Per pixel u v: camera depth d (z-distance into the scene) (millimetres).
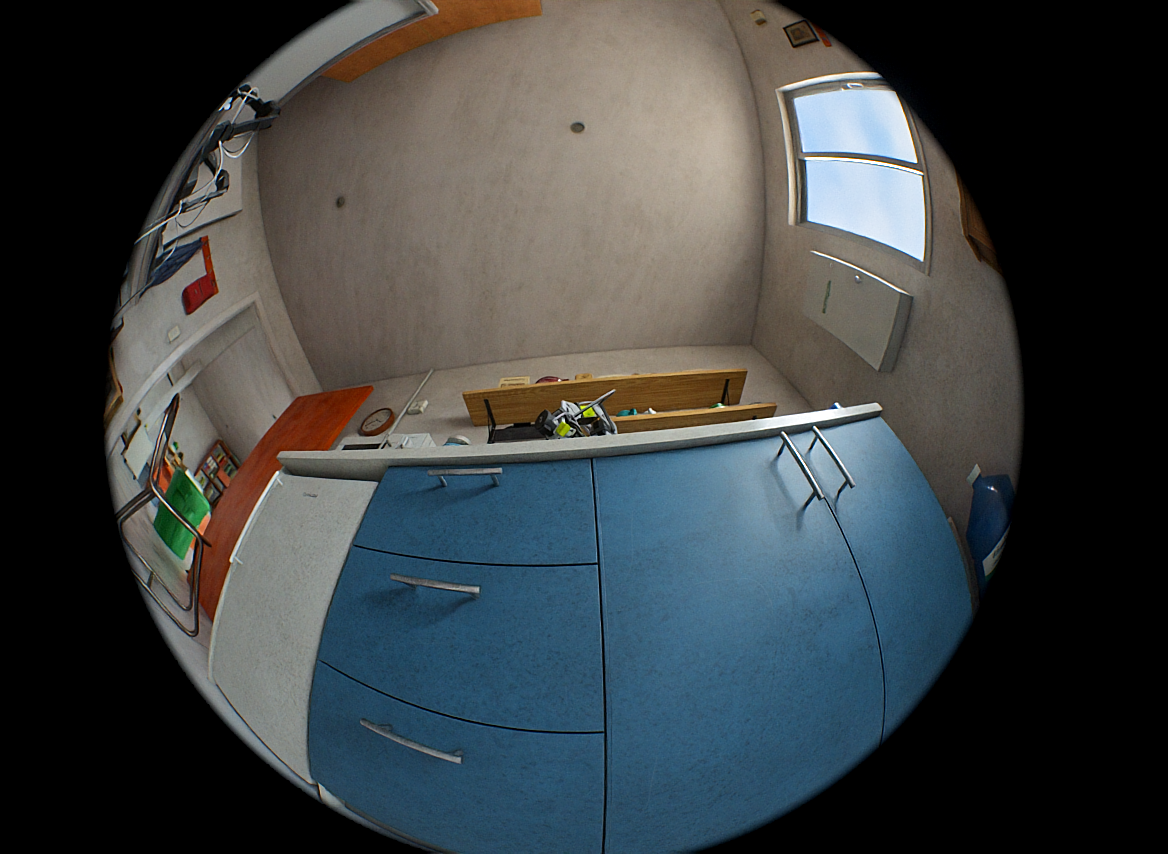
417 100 864
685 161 1192
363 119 853
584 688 235
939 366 360
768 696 161
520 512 465
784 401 1381
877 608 169
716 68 648
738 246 1503
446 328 1931
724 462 488
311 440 1365
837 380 1054
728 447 515
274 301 1516
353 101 707
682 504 436
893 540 238
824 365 1149
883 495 316
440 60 661
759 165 1101
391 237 1480
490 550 410
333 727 118
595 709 210
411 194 1313
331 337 1909
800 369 1381
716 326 1888
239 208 706
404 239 1503
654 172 1267
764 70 455
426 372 2158
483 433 1479
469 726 188
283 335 1687
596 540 428
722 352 1887
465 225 1488
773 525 365
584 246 1594
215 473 2542
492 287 1758
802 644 200
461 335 1969
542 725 195
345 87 576
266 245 1246
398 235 1479
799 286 1232
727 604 290
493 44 630
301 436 1406
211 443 2605
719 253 1554
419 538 431
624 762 140
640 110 998
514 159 1237
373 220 1381
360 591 340
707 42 478
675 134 1080
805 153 731
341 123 810
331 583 357
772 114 716
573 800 92
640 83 859
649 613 307
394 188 1265
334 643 251
